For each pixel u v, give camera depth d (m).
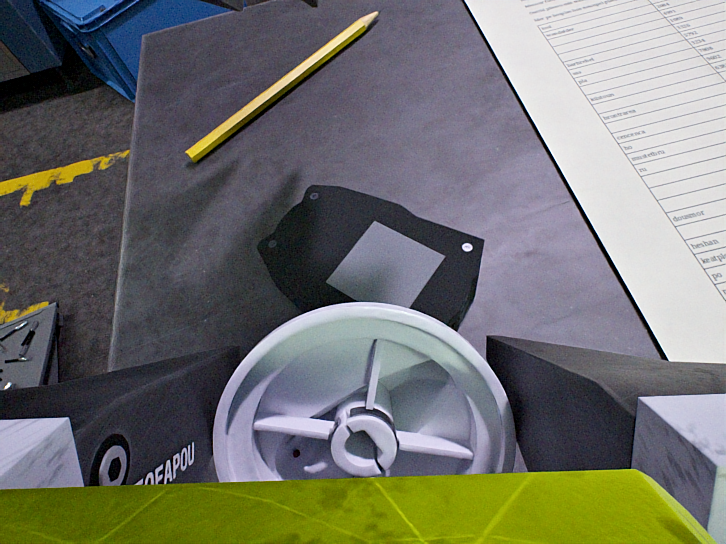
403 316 0.083
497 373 0.101
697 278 0.169
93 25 1.432
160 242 0.221
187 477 0.078
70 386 0.068
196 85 0.278
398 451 0.099
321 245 0.180
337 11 0.294
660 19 0.240
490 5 0.268
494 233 0.194
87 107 1.721
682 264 0.172
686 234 0.178
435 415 0.097
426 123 0.232
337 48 0.267
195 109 0.267
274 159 0.237
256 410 0.093
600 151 0.204
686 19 0.237
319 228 0.185
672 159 0.196
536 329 0.171
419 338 0.087
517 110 0.227
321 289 0.171
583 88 0.224
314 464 0.108
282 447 0.103
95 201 1.463
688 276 0.170
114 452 0.056
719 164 0.191
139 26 1.533
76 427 0.052
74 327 1.234
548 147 0.210
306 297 0.170
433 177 0.214
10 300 1.315
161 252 0.218
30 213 1.482
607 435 0.054
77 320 1.244
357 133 0.236
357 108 0.246
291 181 0.227
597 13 0.250
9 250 1.415
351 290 0.168
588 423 0.058
